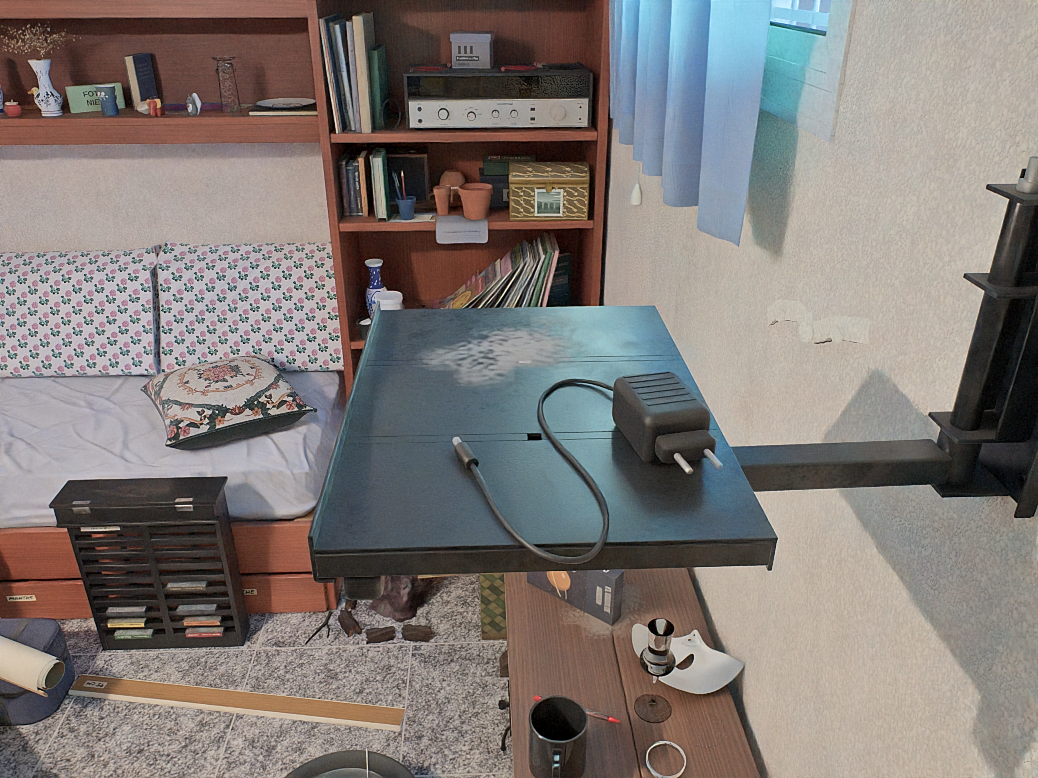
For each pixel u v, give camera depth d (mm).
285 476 2460
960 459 639
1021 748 573
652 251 1994
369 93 2494
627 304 2351
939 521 754
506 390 610
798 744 1110
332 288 2942
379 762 1997
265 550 2540
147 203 2977
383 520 467
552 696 1210
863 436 902
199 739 2210
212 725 2250
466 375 633
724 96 1066
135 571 2555
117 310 2906
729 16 1028
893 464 635
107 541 2319
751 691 1305
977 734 624
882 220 850
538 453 531
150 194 2963
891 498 842
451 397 601
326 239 3063
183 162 2918
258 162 2929
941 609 753
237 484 2469
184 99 2814
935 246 752
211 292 2920
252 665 2444
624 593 1561
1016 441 624
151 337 2909
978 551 695
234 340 2930
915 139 782
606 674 1382
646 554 452
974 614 702
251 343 2933
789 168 1102
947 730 748
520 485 498
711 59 1070
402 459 525
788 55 1106
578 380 619
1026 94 623
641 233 2126
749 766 1223
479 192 2604
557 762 1124
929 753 779
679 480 503
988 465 673
